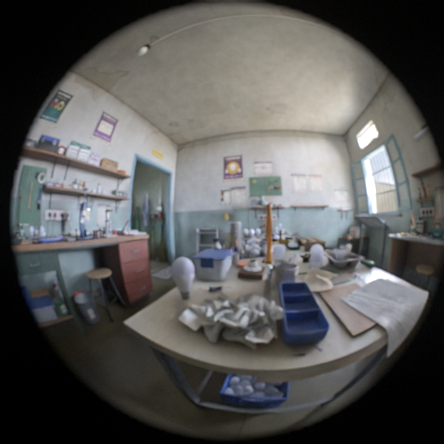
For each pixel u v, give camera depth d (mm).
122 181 1547
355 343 77
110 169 1149
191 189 2805
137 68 617
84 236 693
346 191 2042
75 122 503
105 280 1163
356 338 85
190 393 174
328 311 188
